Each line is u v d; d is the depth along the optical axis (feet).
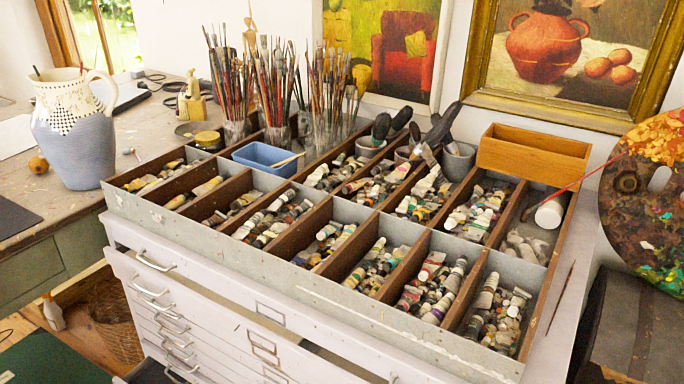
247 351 3.850
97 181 4.235
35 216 3.866
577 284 3.484
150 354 4.906
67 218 3.930
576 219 4.228
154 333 4.716
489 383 2.651
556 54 4.342
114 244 4.269
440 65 4.875
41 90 3.749
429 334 2.726
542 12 4.239
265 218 3.761
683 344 3.682
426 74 5.108
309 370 3.245
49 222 3.825
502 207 4.207
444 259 3.582
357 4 5.144
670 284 4.024
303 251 3.558
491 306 3.133
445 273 3.361
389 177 4.214
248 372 4.013
